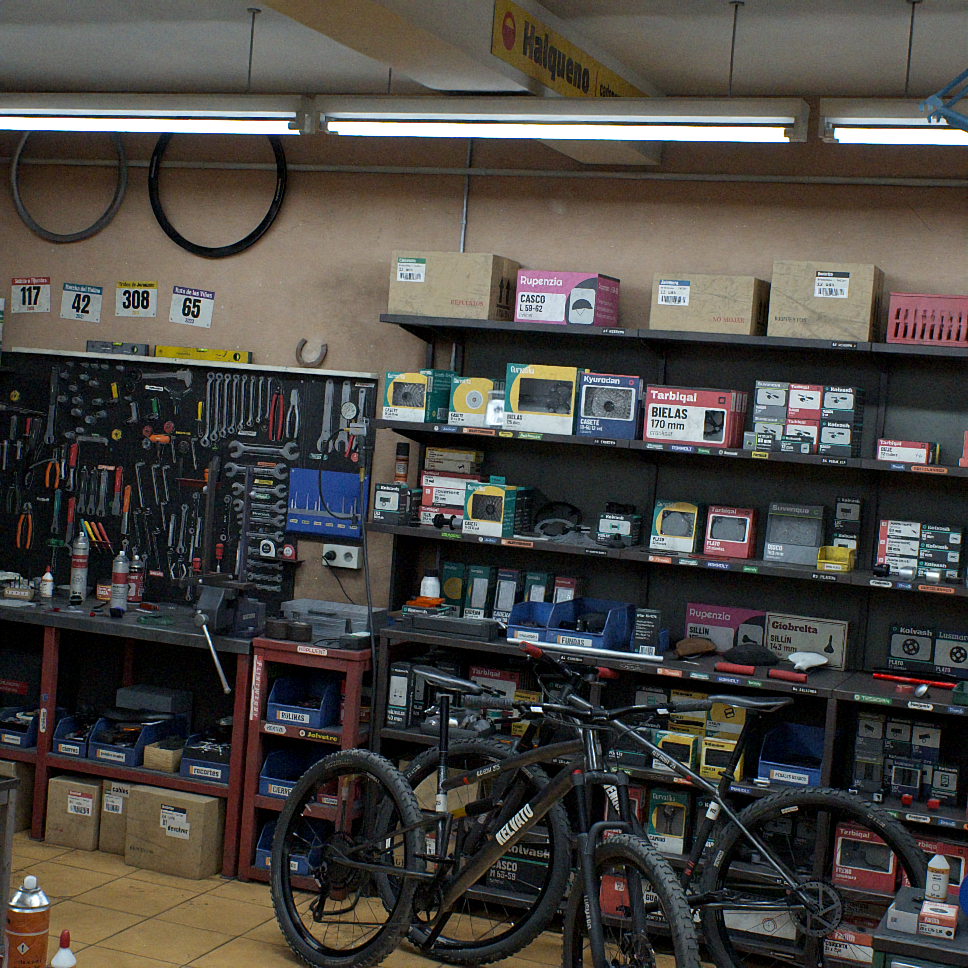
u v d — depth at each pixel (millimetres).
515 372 6160
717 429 5970
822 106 4672
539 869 6027
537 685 6498
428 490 6488
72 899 5918
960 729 5923
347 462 6766
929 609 5955
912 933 3452
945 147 5916
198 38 5908
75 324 7251
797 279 5774
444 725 5217
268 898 6098
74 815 6539
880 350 5662
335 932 5775
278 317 6891
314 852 6231
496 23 4693
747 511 6071
